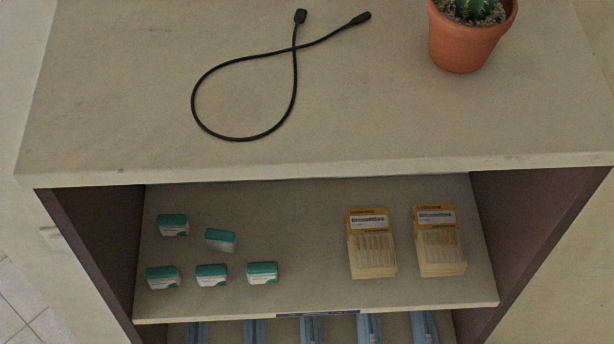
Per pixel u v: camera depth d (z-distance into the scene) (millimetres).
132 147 601
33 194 1077
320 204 1041
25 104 887
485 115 630
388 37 693
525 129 621
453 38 614
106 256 805
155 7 716
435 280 965
